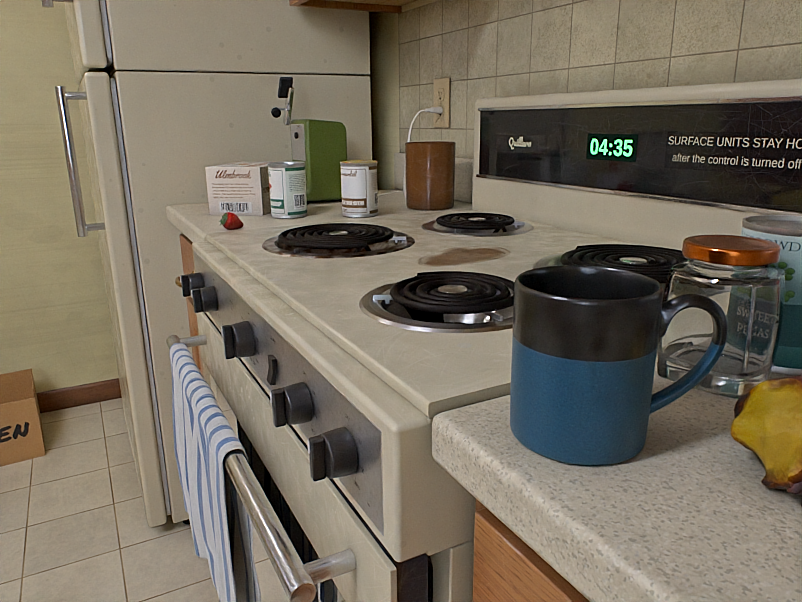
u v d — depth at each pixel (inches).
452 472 15.60
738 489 12.76
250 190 50.20
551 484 13.04
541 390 13.64
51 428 91.20
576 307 12.71
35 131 87.29
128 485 76.57
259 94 60.35
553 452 13.81
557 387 13.35
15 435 81.23
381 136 71.38
